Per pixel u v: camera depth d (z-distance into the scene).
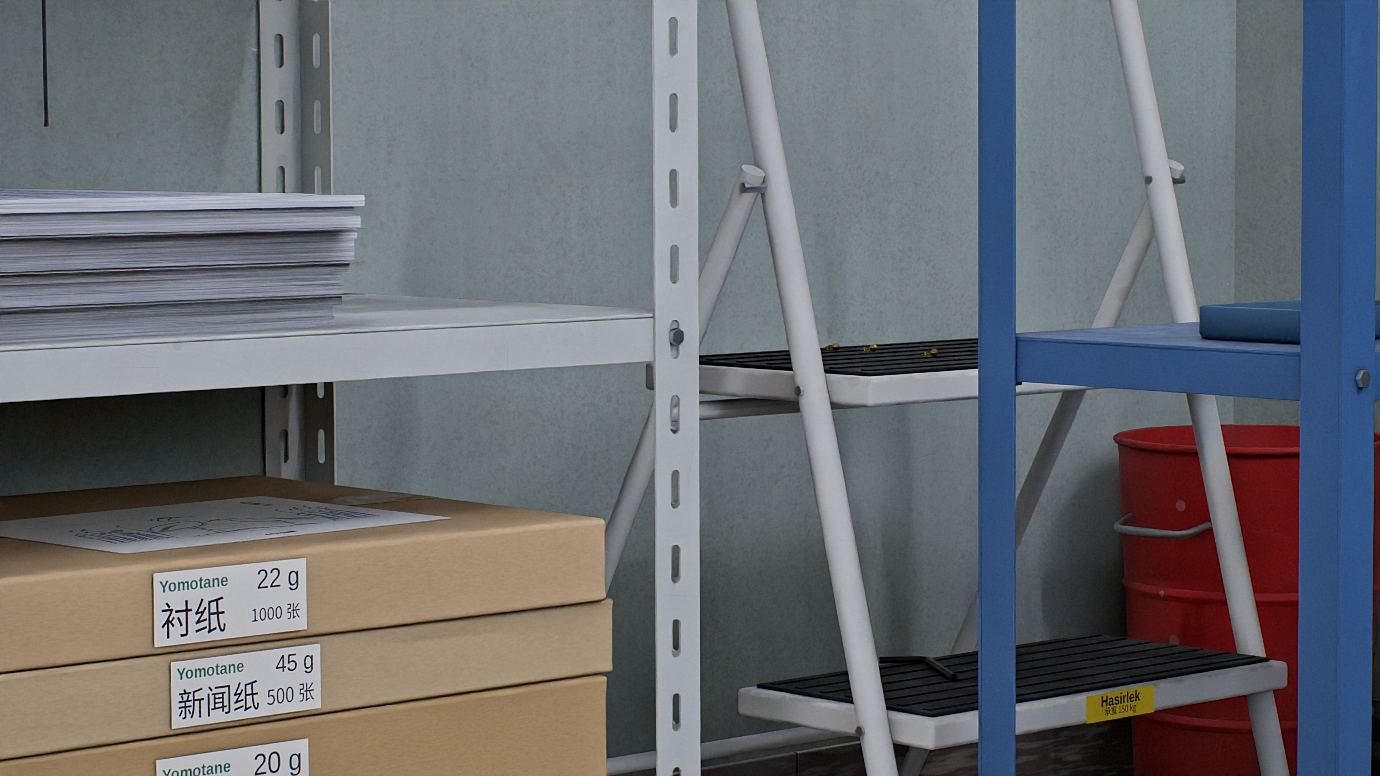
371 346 2.135
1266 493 3.057
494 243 2.772
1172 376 2.192
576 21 2.818
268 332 2.086
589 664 2.295
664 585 2.304
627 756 2.742
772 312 2.981
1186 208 3.342
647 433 2.540
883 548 3.087
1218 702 3.089
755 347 2.970
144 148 2.547
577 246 2.831
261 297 2.106
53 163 2.496
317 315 2.140
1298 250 3.336
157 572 2.059
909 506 3.106
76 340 2.014
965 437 3.151
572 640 2.284
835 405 2.642
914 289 3.097
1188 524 3.084
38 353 1.977
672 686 2.313
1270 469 3.054
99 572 2.033
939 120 3.107
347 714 2.157
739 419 2.961
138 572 2.050
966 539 3.158
